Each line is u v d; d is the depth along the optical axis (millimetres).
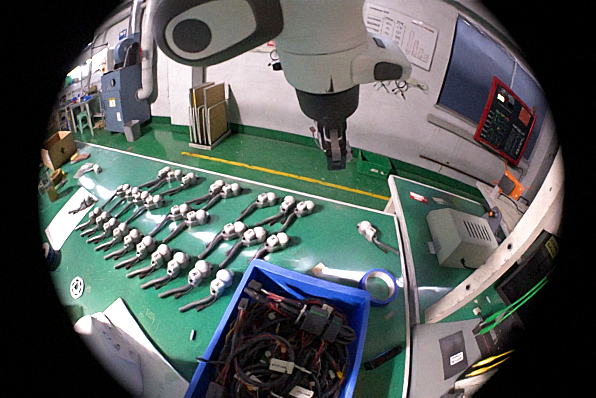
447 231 524
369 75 163
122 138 2390
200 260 447
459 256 476
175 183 640
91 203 469
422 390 232
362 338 270
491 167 2218
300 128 2606
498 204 580
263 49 2003
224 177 704
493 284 455
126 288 327
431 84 1868
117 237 402
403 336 355
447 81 1828
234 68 2213
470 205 823
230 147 2450
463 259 477
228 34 103
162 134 2563
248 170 2126
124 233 423
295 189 1996
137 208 520
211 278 418
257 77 2261
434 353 308
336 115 217
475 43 1328
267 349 247
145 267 375
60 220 355
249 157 2324
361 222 631
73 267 280
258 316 298
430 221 643
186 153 2230
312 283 345
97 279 303
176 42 100
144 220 494
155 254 391
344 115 220
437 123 2108
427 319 376
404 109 2161
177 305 346
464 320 368
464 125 2027
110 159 687
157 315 311
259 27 102
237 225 510
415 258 541
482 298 417
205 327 327
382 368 295
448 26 1310
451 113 1985
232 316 290
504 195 652
